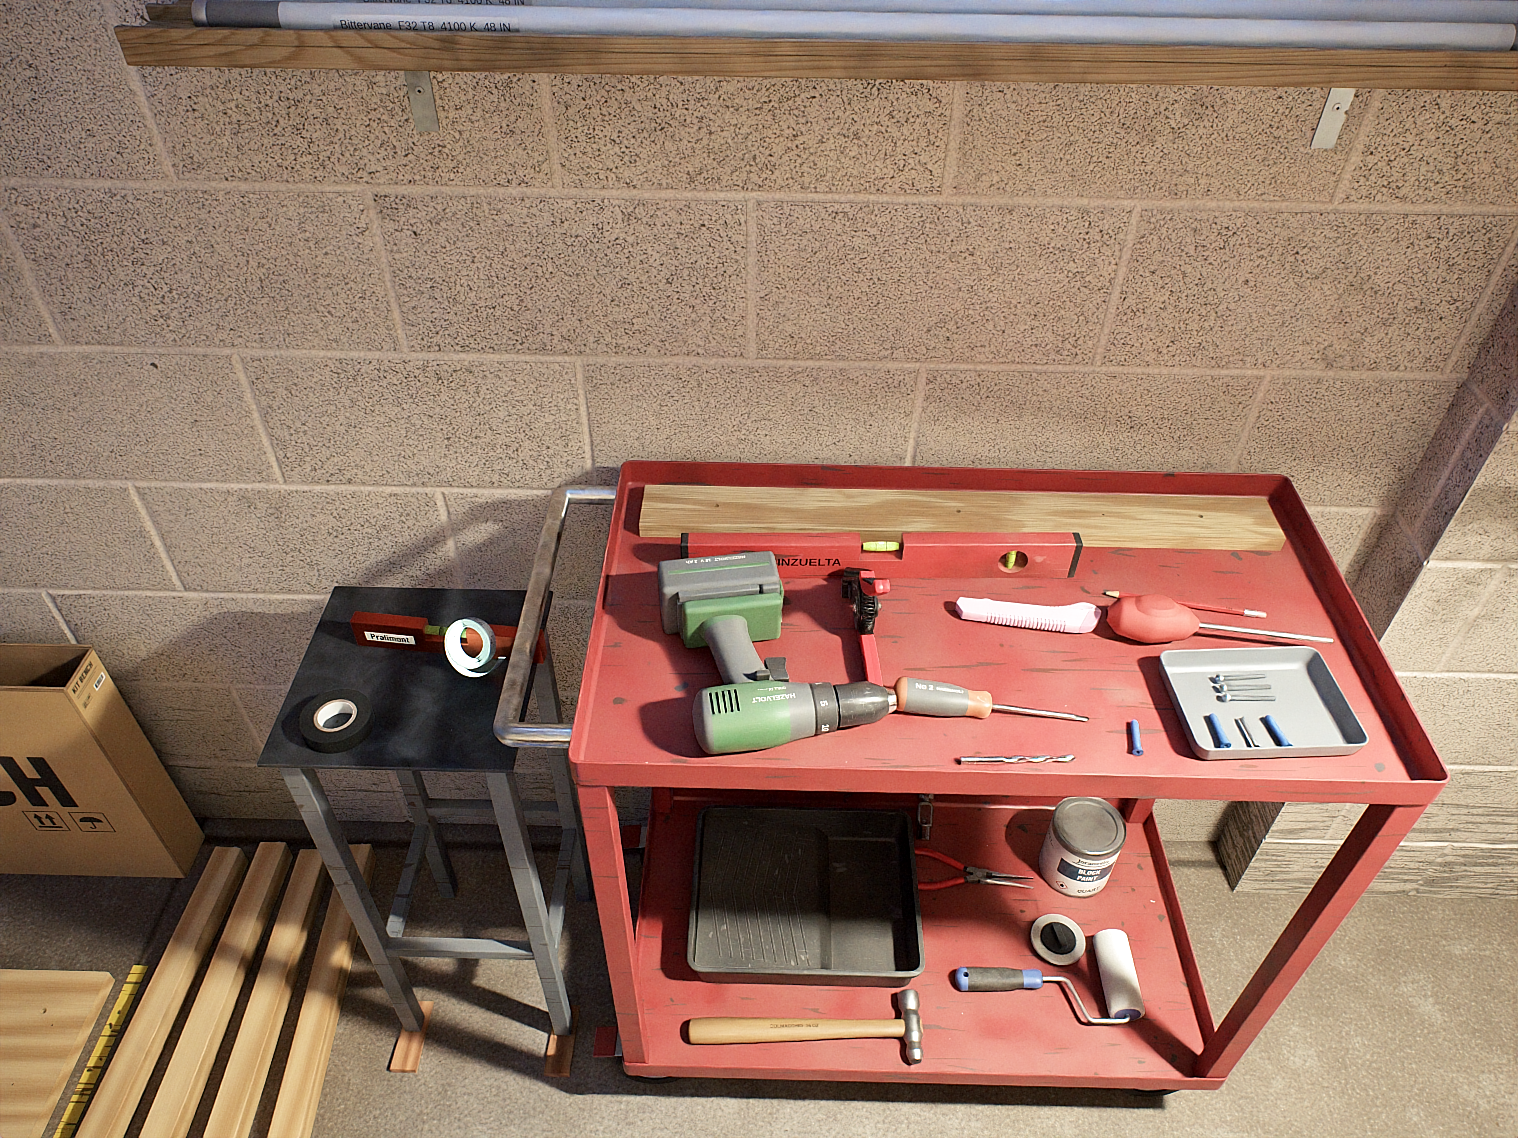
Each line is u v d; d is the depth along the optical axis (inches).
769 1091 63.51
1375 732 42.79
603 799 41.42
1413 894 73.17
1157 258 46.38
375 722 48.32
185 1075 62.11
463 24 36.53
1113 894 66.81
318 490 56.17
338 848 52.11
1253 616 47.27
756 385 51.21
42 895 72.23
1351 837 43.71
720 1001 61.61
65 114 43.19
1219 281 47.05
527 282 47.78
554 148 43.81
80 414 53.15
